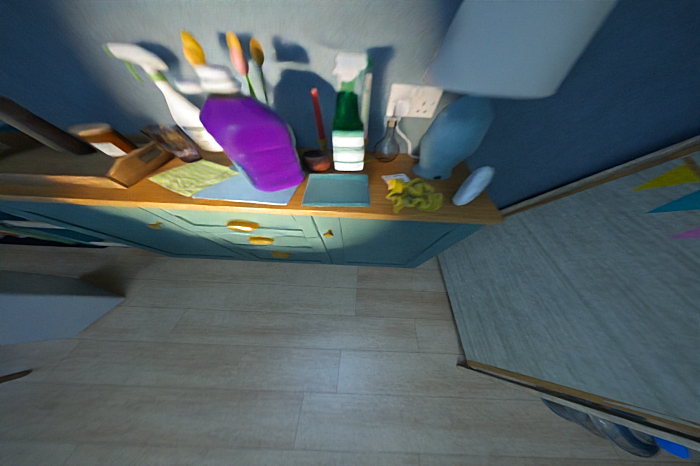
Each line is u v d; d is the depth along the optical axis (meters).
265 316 0.900
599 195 0.609
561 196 0.696
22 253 1.077
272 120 0.305
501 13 0.215
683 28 0.347
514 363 0.632
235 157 0.324
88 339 0.805
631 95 0.455
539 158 0.652
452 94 0.470
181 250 0.851
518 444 0.649
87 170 0.464
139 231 0.627
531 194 0.850
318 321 0.895
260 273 1.056
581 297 0.560
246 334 0.844
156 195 0.421
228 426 0.648
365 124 0.475
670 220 0.477
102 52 0.418
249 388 0.719
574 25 0.211
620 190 0.572
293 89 0.474
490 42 0.234
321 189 0.459
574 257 0.607
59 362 0.747
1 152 0.482
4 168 0.454
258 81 0.460
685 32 0.352
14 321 0.640
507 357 0.654
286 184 0.432
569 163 0.667
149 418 0.653
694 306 0.410
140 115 0.559
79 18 0.368
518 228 0.788
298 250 0.746
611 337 0.486
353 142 0.435
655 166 0.530
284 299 0.961
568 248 0.626
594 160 0.650
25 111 0.415
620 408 0.437
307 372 0.760
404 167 0.562
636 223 0.522
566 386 0.519
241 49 0.367
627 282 0.498
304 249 0.729
